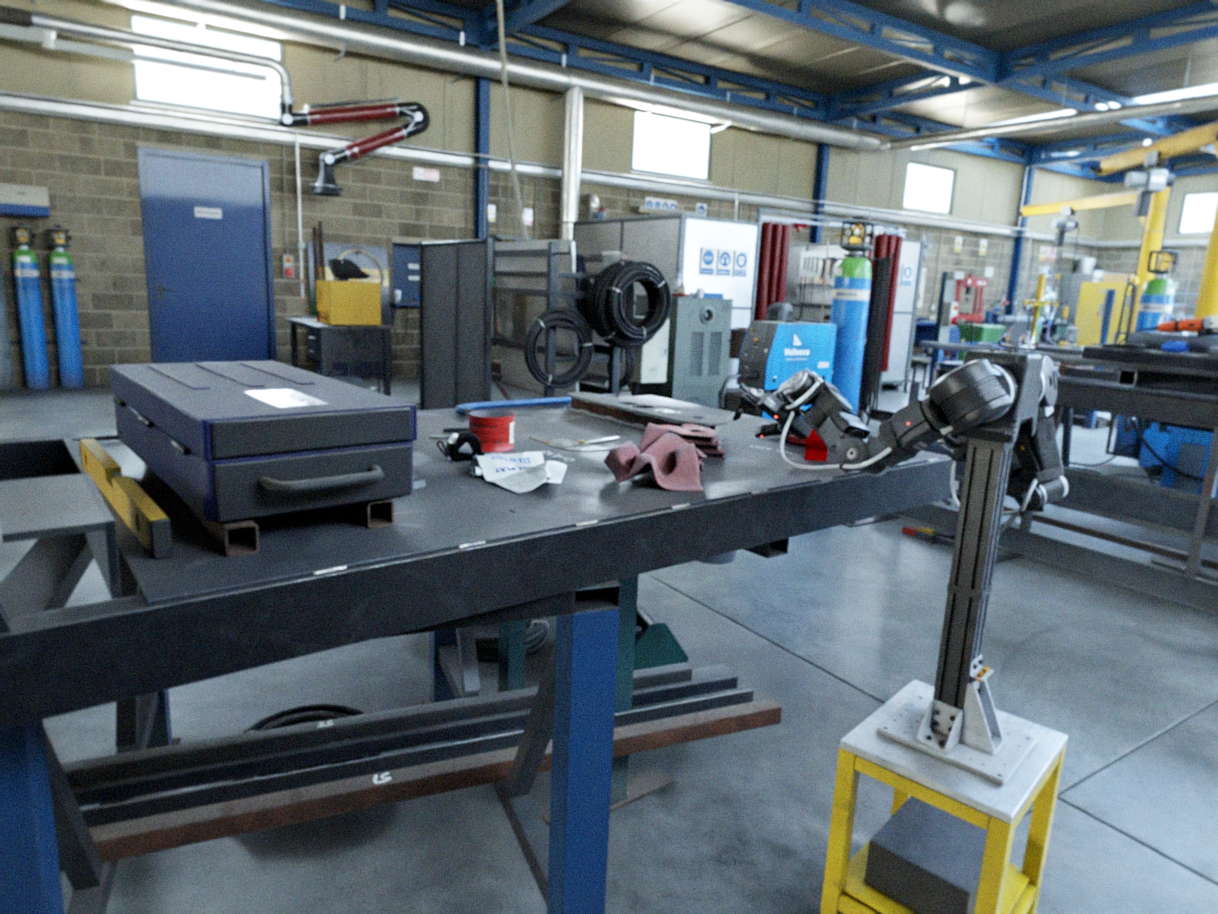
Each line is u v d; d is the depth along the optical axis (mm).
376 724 1863
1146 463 6521
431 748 1813
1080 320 16397
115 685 864
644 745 1915
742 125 12443
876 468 1477
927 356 15957
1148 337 4049
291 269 9534
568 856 1342
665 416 1996
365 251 9992
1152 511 3754
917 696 1730
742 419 2293
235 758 1753
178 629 893
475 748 1856
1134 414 4109
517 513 1271
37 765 1031
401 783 1689
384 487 1149
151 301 8879
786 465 1711
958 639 1535
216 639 920
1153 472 6502
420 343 5183
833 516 1630
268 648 960
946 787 1430
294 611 971
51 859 1073
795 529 1560
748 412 4776
